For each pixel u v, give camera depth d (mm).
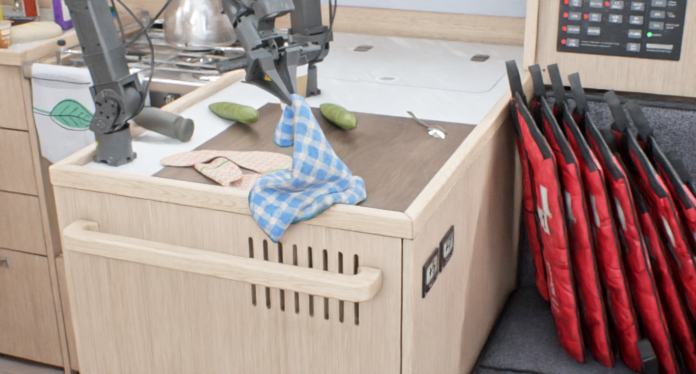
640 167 1614
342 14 2492
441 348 1589
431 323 1502
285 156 1608
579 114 1738
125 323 1607
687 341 1738
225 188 1442
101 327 1632
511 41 2353
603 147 1626
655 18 1939
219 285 1502
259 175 1527
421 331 1450
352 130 1742
